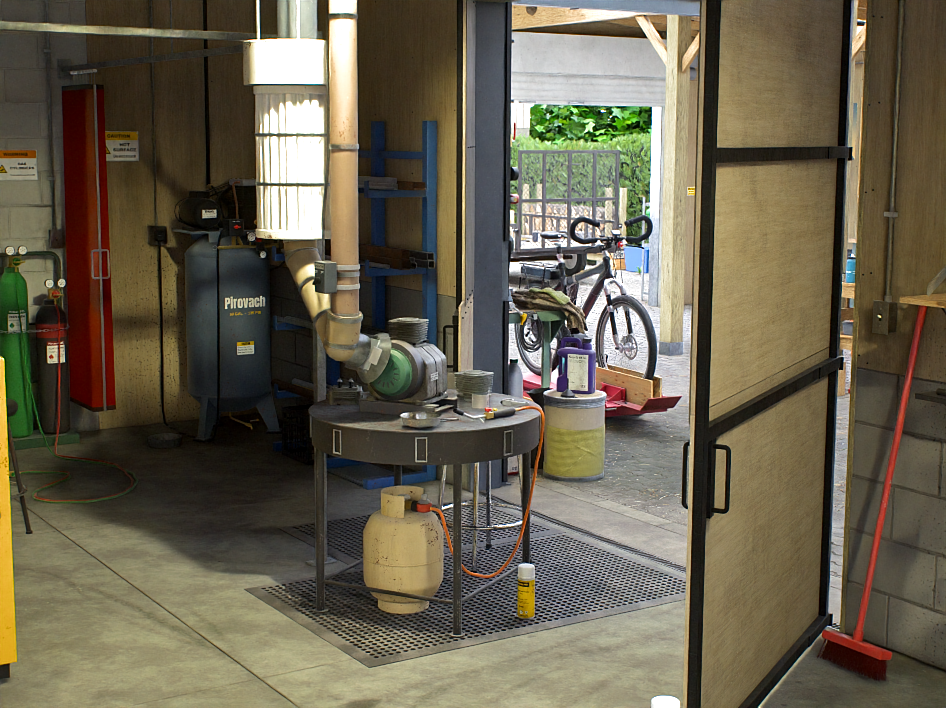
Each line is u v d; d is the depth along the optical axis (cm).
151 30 559.6
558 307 794.9
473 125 711.5
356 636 535.0
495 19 729.7
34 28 535.7
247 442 877.9
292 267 546.6
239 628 545.9
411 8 771.2
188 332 885.4
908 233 505.4
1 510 480.5
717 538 420.4
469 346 710.9
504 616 558.7
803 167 476.1
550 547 652.7
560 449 781.0
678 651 523.9
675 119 1209.5
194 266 872.4
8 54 855.6
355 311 524.0
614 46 1497.3
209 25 920.0
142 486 766.3
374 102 811.8
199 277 871.0
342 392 572.4
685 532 682.3
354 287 521.9
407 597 543.9
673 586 596.8
